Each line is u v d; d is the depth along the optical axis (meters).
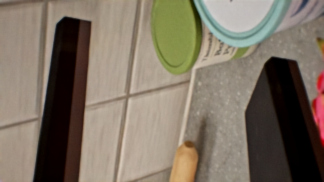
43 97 0.576
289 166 0.126
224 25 0.483
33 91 0.565
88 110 0.620
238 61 0.626
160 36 0.576
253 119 0.152
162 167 0.741
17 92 0.555
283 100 0.138
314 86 0.541
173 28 0.556
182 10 0.539
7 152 0.580
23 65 0.545
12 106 0.558
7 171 0.590
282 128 0.133
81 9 0.557
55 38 0.136
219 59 0.571
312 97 0.545
